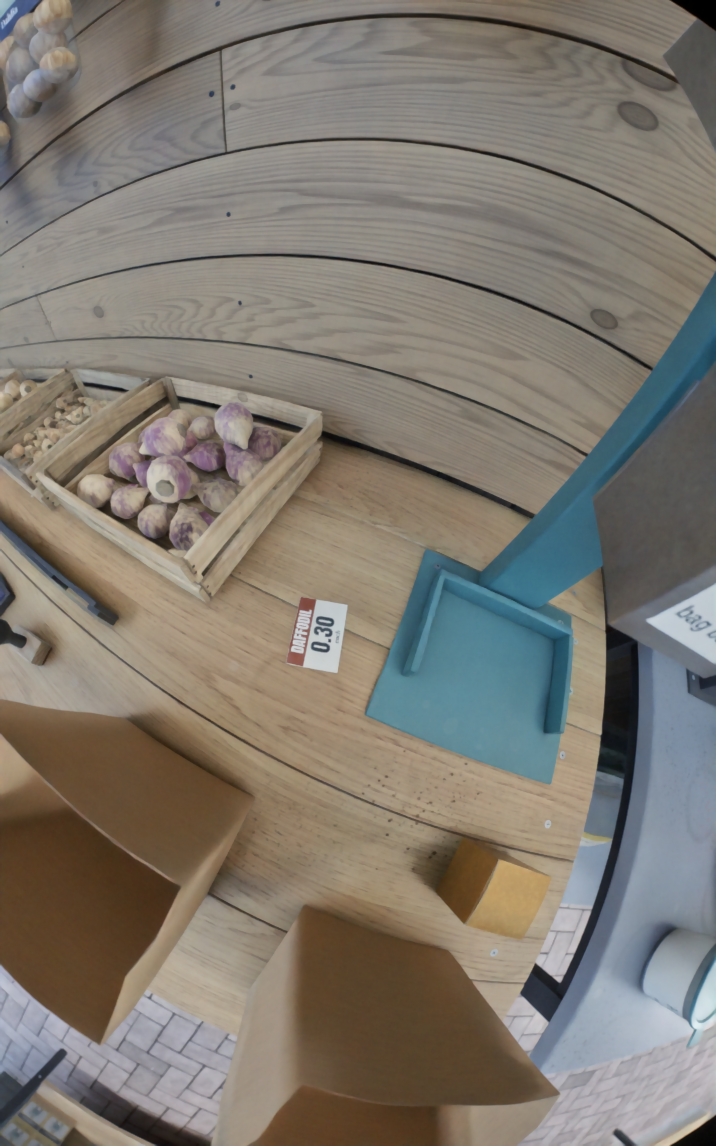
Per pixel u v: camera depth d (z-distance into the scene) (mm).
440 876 184
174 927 98
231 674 274
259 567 333
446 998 85
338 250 214
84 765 119
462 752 237
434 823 210
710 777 186
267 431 370
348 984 93
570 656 258
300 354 339
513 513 395
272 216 198
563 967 433
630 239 93
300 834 206
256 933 156
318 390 375
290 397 404
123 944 87
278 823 210
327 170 147
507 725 248
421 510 386
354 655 288
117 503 318
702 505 63
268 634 295
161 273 285
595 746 234
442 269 196
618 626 99
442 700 262
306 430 333
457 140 93
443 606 312
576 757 231
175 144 132
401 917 166
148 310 344
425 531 368
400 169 130
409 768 235
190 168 158
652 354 150
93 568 324
